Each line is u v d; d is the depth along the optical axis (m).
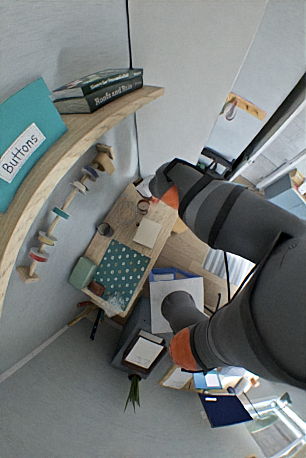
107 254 0.699
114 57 0.138
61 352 0.564
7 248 0.091
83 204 0.500
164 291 0.663
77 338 0.800
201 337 0.203
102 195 0.610
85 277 0.596
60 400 0.225
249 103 0.461
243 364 0.055
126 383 0.557
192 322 0.401
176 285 0.670
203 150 1.107
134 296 0.646
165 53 0.129
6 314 0.235
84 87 0.095
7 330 0.234
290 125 0.993
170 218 0.748
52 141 0.120
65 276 0.604
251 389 0.518
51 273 0.470
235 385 0.523
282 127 0.394
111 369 0.647
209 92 0.207
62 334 0.737
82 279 0.594
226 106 0.611
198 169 0.185
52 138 0.116
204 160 1.356
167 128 0.425
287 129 1.118
